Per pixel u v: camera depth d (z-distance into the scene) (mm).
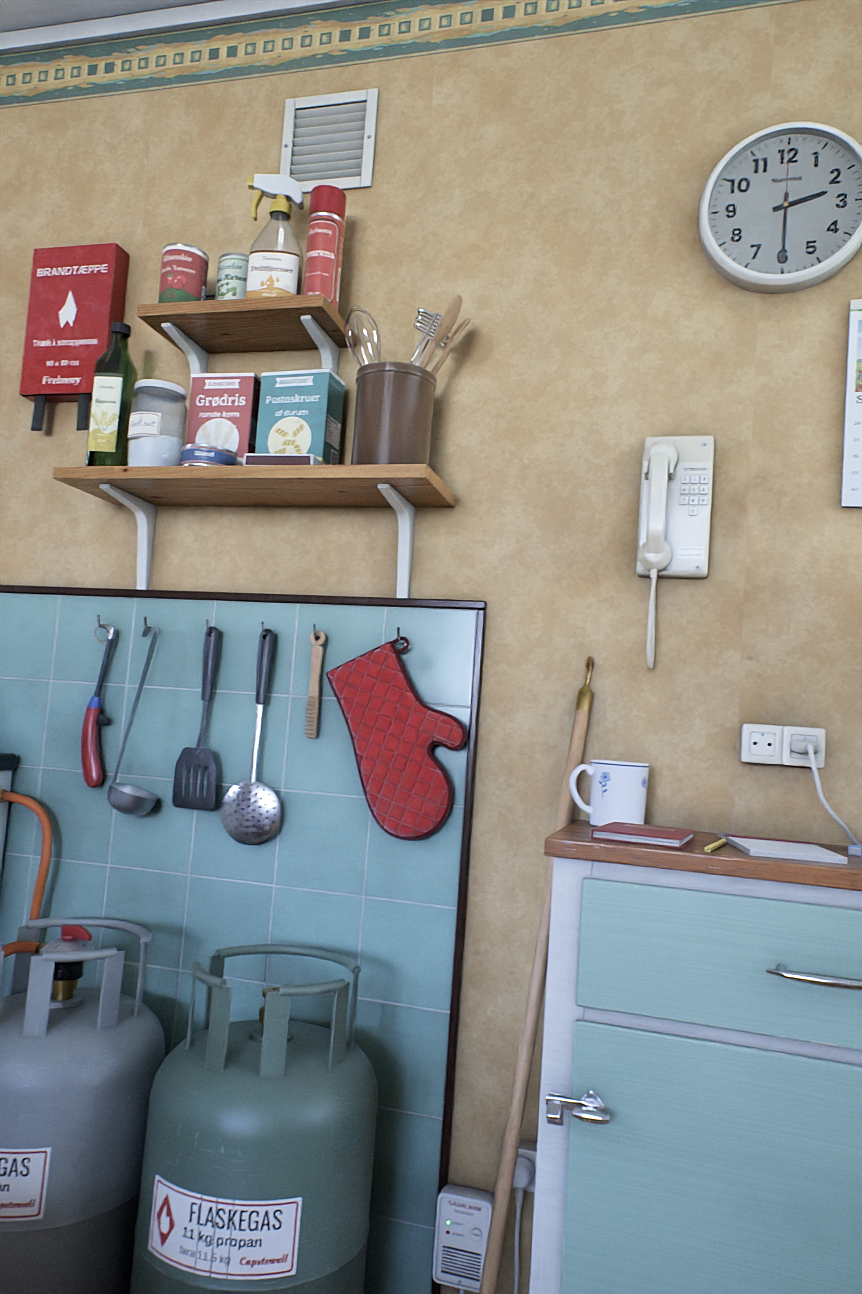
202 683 1529
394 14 1588
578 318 1450
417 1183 1379
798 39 1402
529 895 1383
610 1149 1041
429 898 1416
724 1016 1022
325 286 1465
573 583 1411
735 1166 1006
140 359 1659
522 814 1398
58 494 1678
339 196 1483
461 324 1440
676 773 1344
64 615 1640
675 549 1349
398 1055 1405
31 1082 1200
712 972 1030
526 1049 1252
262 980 1475
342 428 1540
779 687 1318
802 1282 979
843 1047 990
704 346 1394
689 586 1365
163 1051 1361
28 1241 1187
